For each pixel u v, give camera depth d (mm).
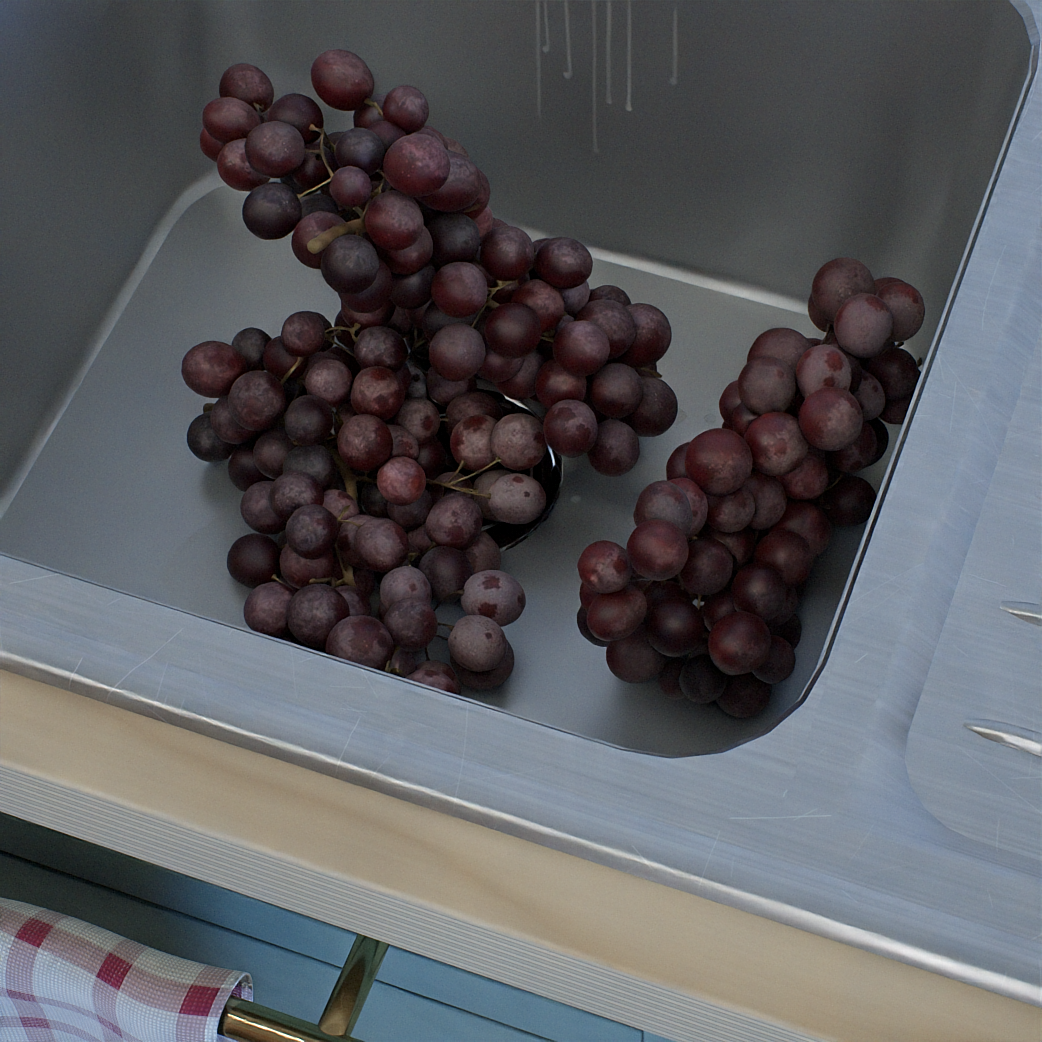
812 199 1058
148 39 1087
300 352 1013
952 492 796
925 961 707
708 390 1085
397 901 729
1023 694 761
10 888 973
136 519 1058
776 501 944
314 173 974
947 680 765
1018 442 814
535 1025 886
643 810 736
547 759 747
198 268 1134
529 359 1006
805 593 1026
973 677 765
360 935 834
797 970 709
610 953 714
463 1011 903
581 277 990
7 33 977
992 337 830
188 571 1042
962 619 777
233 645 773
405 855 733
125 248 1122
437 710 758
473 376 1066
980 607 779
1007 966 703
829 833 730
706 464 904
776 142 1040
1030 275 845
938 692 763
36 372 1071
